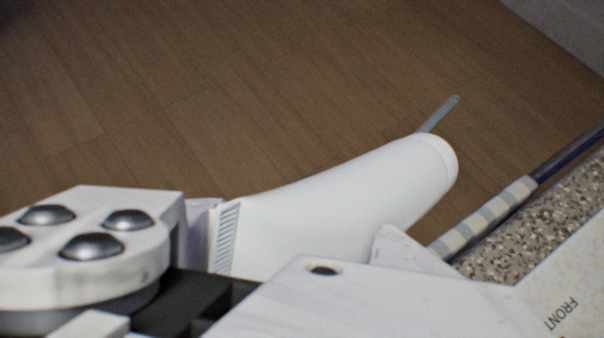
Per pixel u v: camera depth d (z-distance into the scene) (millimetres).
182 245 79
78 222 57
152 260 51
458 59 1841
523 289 348
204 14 1838
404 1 2010
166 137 1499
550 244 378
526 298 344
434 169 166
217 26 1808
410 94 1711
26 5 1765
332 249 112
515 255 370
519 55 1889
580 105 1765
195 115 1560
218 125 1547
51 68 1609
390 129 1610
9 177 1368
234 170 1456
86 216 60
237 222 90
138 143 1476
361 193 124
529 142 1640
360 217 119
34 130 1465
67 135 1467
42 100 1531
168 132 1511
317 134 1567
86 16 1765
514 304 51
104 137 1476
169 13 1821
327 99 1658
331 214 109
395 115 1648
